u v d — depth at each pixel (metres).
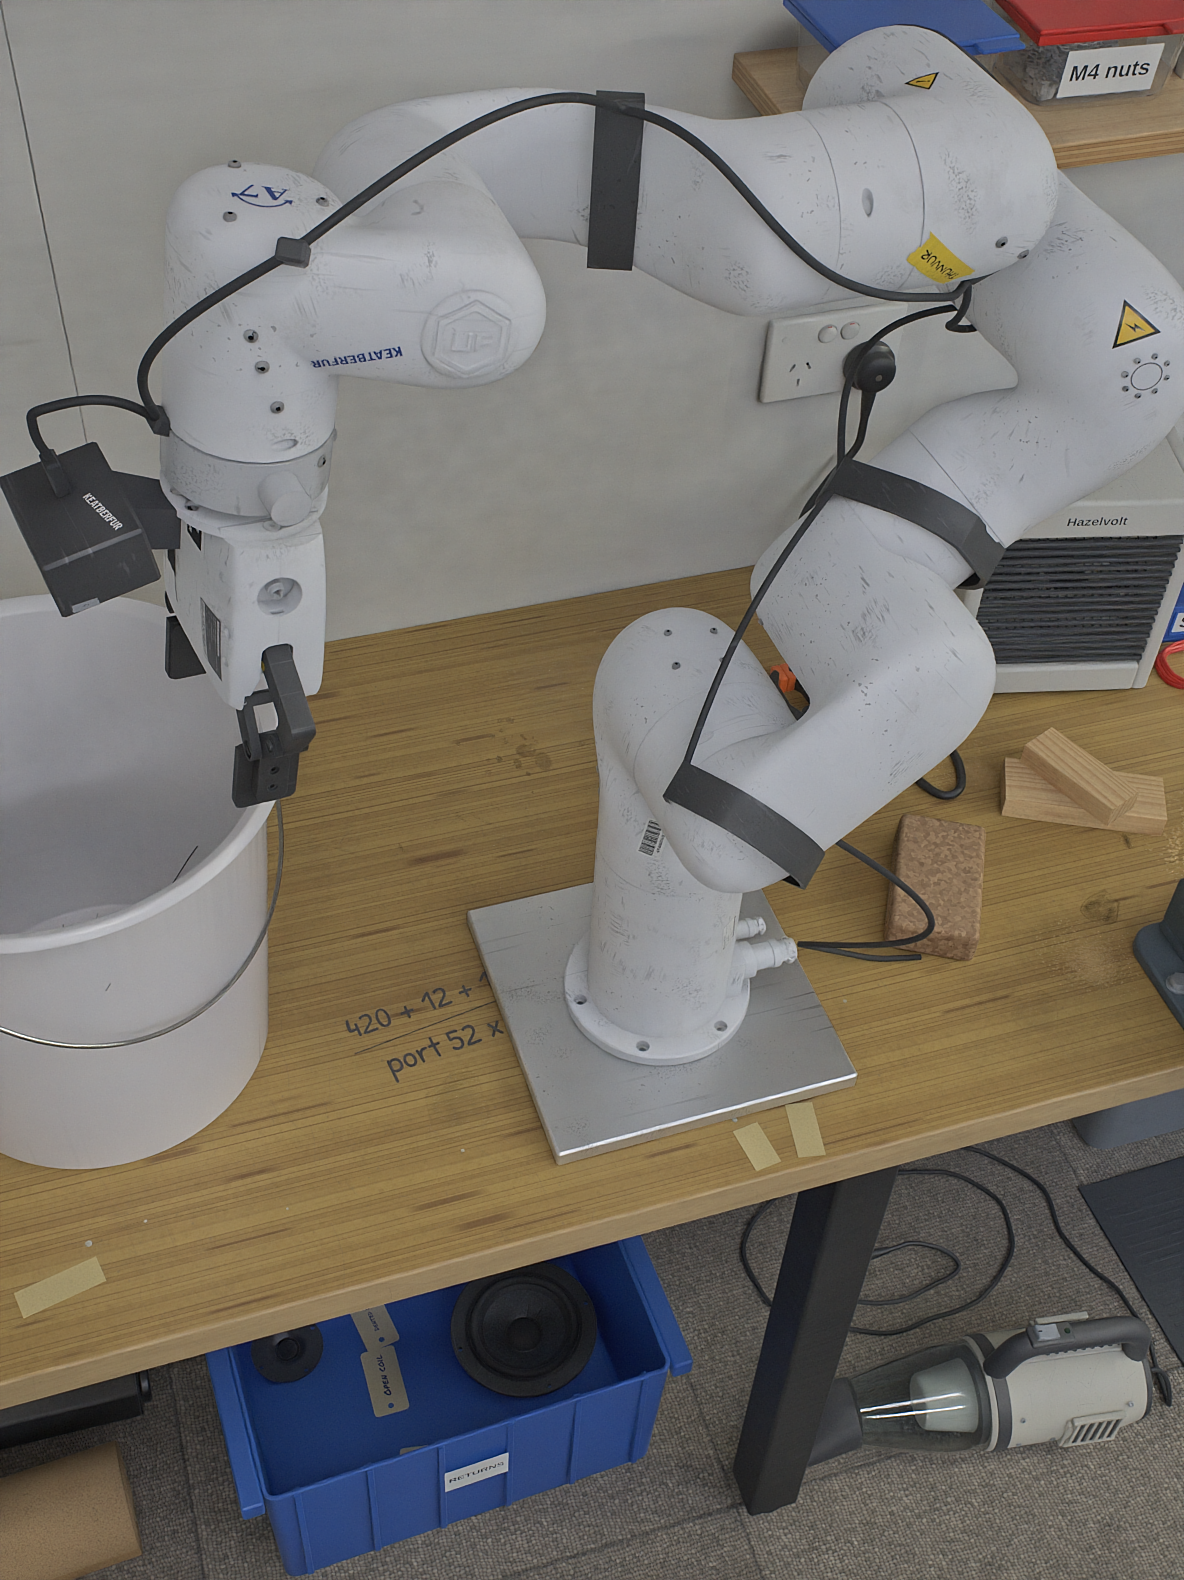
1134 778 1.382
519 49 1.174
